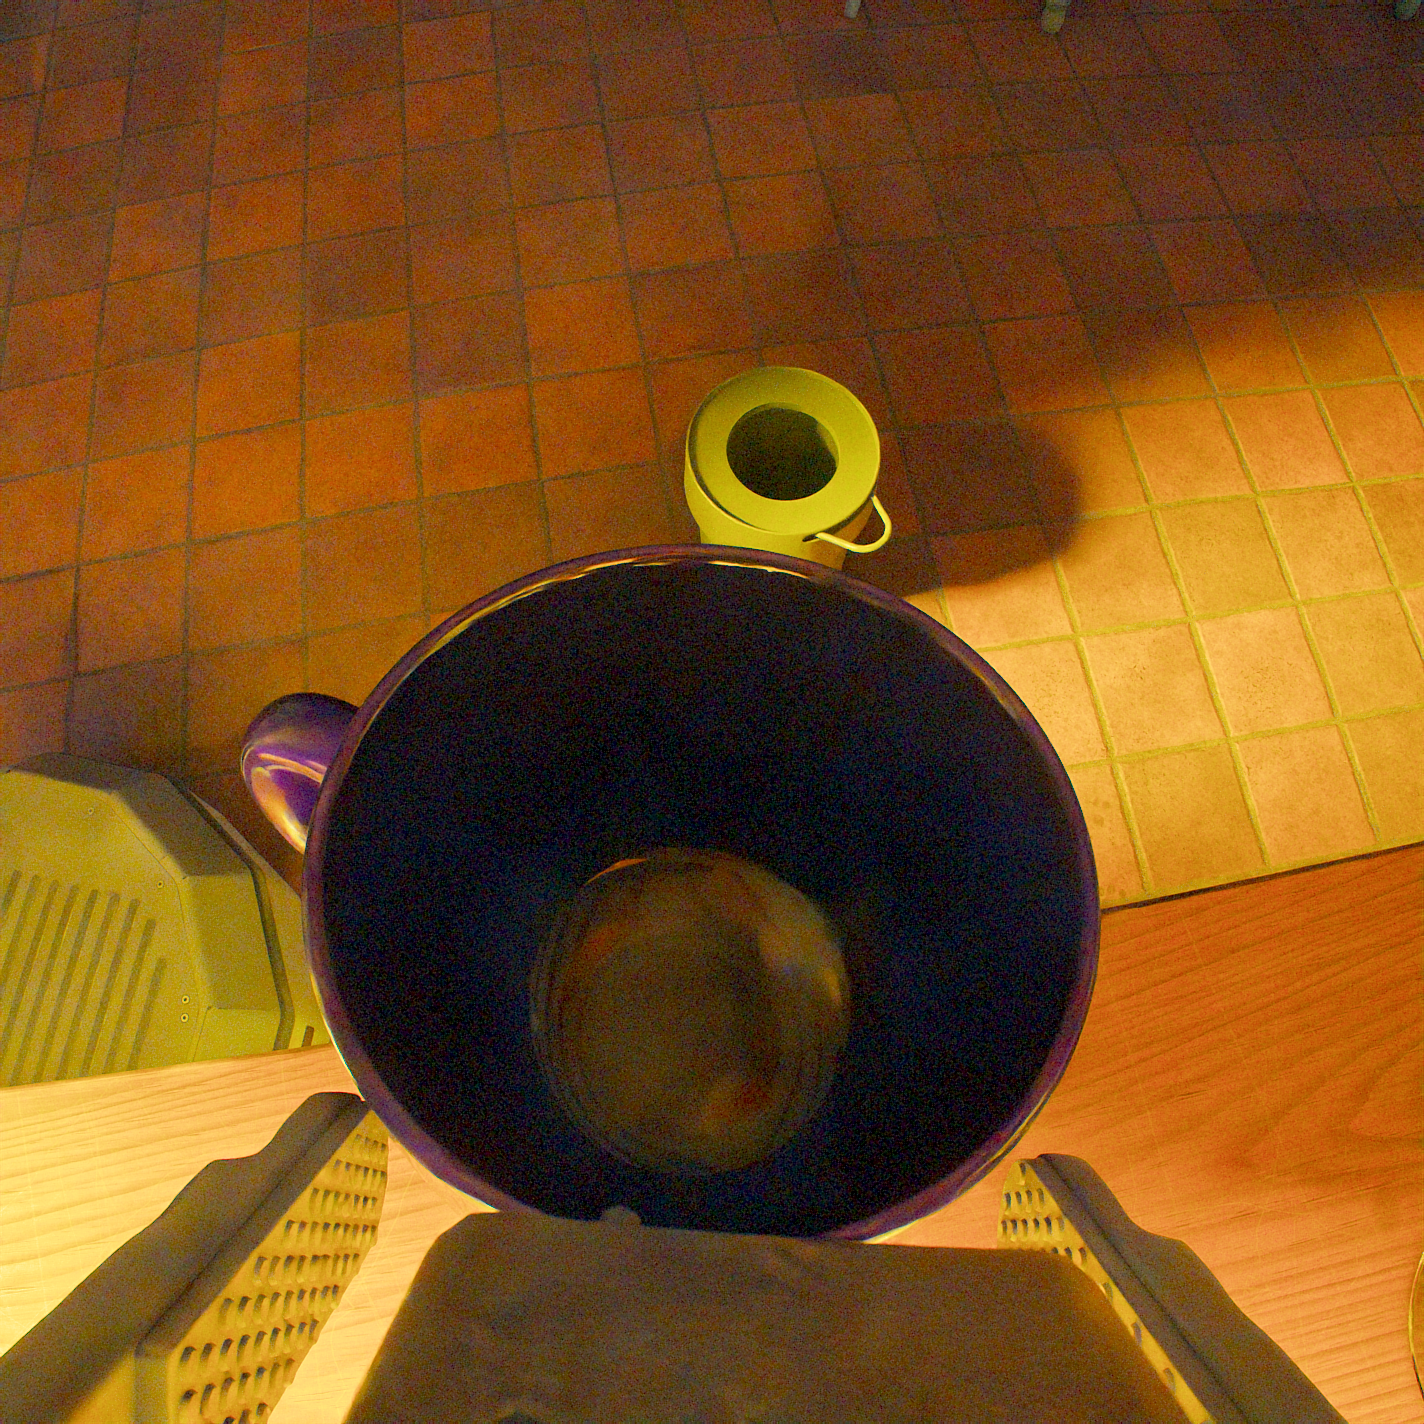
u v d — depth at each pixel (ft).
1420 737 4.092
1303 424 4.587
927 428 4.550
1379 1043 0.838
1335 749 4.075
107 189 5.082
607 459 4.495
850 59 5.341
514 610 0.605
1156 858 3.934
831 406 3.669
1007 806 0.581
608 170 5.058
